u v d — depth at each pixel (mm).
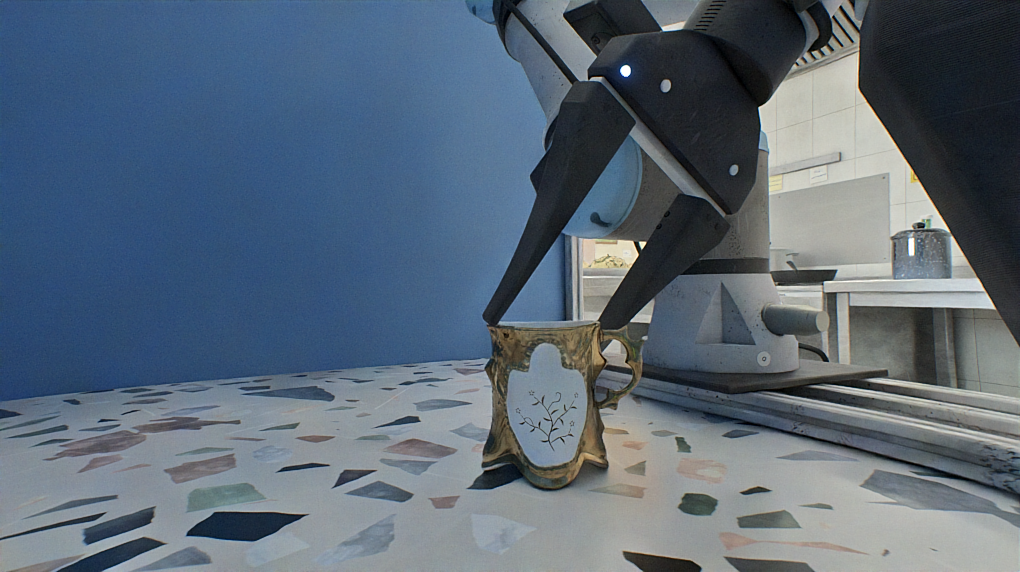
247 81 641
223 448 339
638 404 448
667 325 474
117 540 221
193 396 519
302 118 667
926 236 2006
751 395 382
